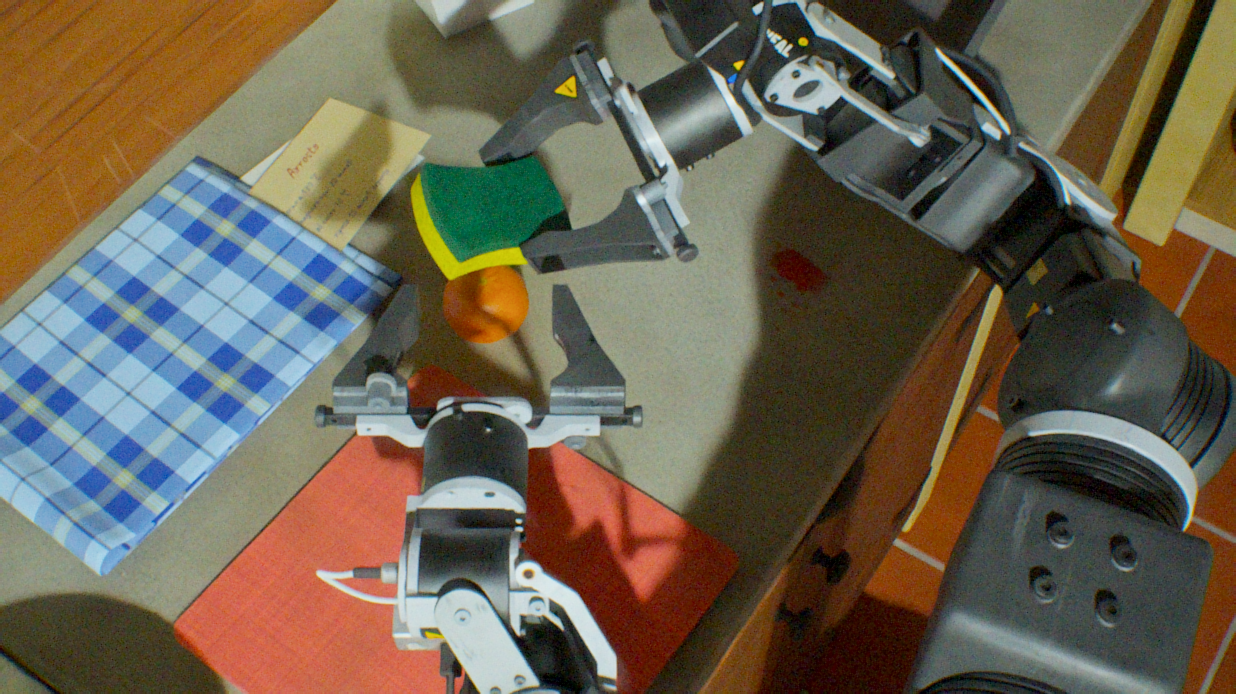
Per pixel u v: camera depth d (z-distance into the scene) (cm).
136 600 106.4
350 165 129.6
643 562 107.4
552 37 139.0
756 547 108.5
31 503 109.4
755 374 117.1
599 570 107.1
